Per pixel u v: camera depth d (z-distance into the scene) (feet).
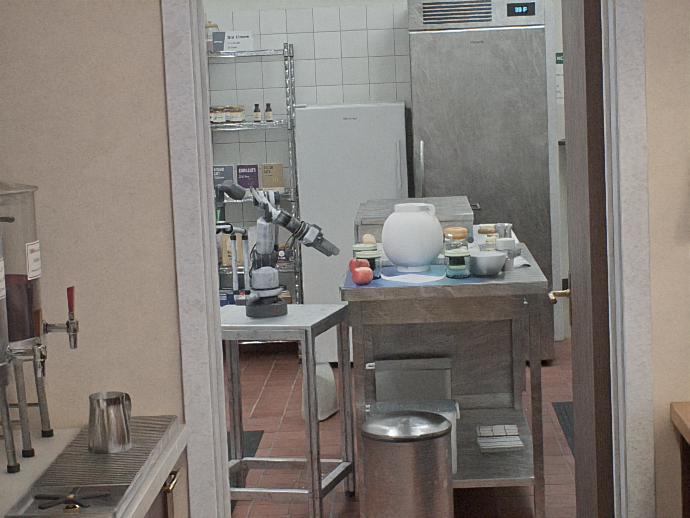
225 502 12.471
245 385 29.051
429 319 20.305
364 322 20.340
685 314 11.916
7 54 11.879
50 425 12.189
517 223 29.194
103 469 10.418
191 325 12.015
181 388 12.119
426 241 20.043
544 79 28.881
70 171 11.962
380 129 29.614
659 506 12.088
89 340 12.103
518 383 22.962
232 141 31.950
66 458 10.781
